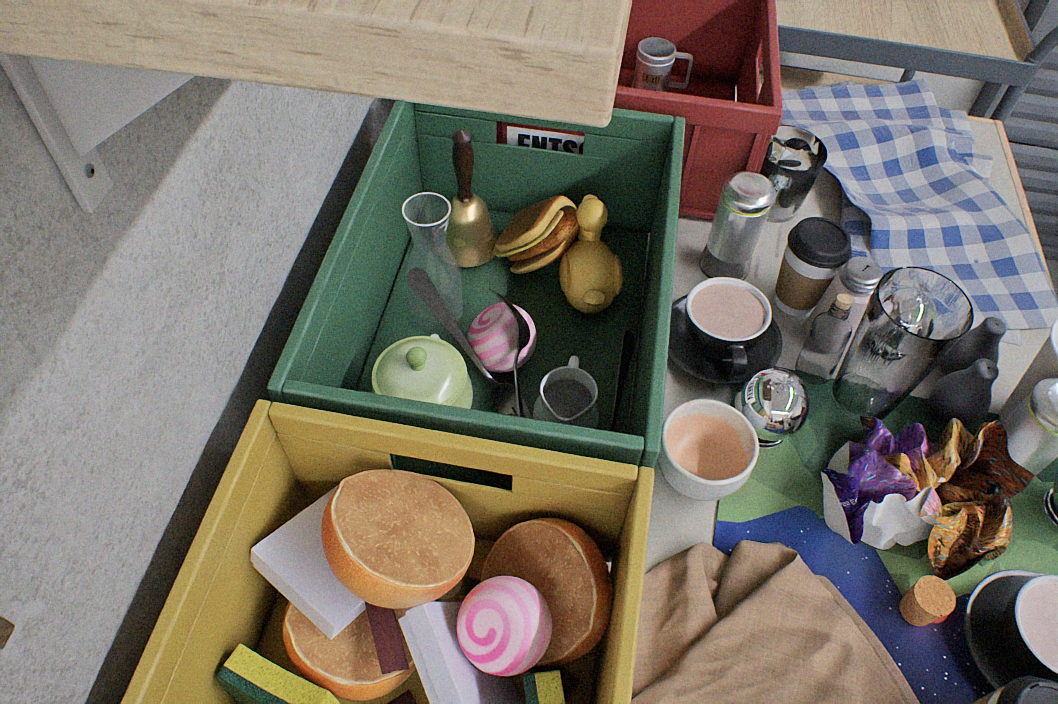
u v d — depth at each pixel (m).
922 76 1.902
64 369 0.419
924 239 0.924
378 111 0.884
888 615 0.666
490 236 0.871
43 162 0.378
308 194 0.722
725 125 0.831
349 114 0.794
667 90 1.074
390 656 0.543
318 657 0.554
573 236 0.832
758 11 0.998
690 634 0.639
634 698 0.605
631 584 0.505
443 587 0.540
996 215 0.939
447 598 0.647
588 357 0.807
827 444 0.766
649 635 0.650
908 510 0.661
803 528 0.712
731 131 0.845
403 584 0.520
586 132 0.822
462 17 0.170
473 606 0.548
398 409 0.579
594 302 0.775
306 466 0.634
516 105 0.181
